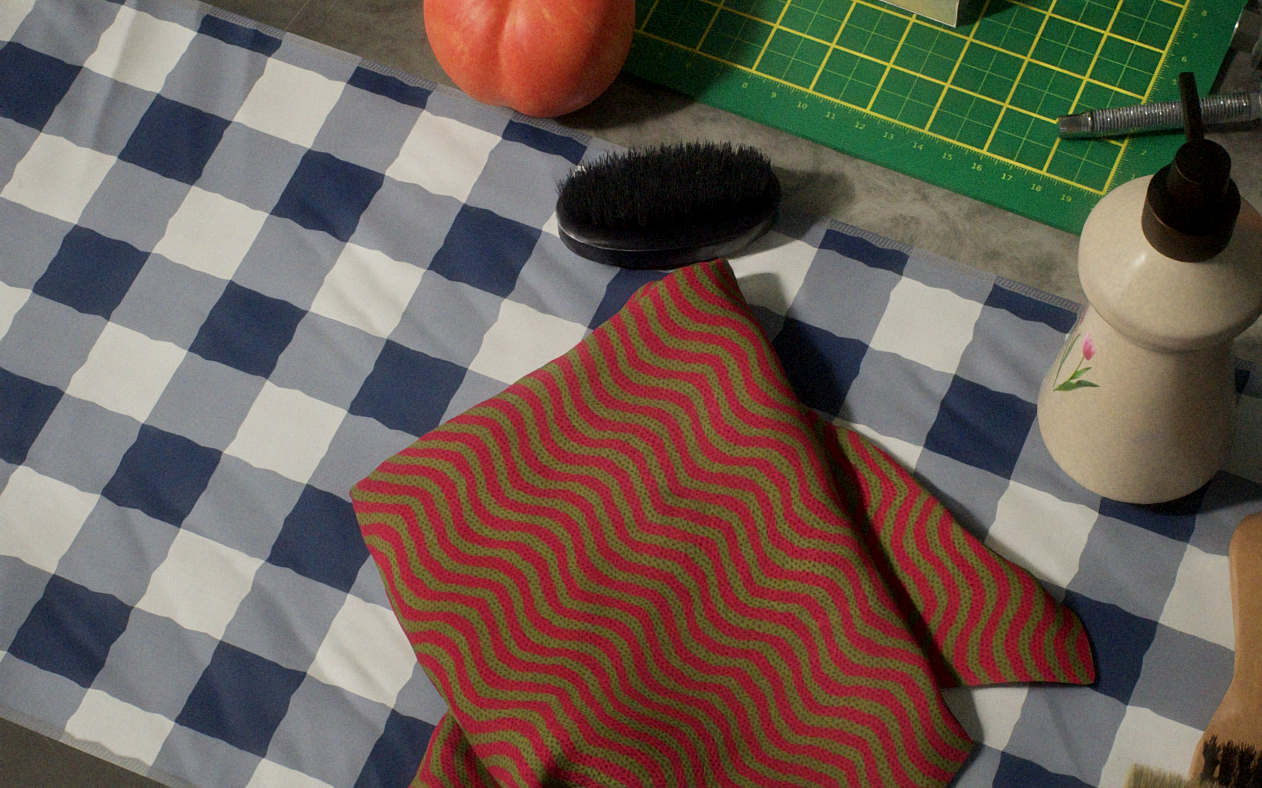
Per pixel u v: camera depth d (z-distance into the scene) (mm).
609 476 1054
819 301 1116
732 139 1158
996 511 1067
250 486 1078
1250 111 1140
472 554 1037
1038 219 1132
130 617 1050
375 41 1186
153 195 1147
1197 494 1069
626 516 1046
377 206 1143
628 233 1113
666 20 1185
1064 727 1022
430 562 1035
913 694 1014
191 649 1043
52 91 1174
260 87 1174
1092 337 1012
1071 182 1140
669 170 1113
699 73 1171
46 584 1058
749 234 1117
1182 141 1149
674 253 1113
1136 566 1054
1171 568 1054
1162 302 960
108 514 1072
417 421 1091
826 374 1099
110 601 1054
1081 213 1132
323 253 1131
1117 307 966
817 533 1041
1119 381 1009
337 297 1121
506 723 999
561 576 1033
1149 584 1050
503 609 1026
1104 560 1056
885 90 1165
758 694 1024
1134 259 964
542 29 1103
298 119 1165
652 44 1179
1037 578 1052
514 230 1136
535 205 1142
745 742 1013
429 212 1141
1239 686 1016
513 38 1106
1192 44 1174
